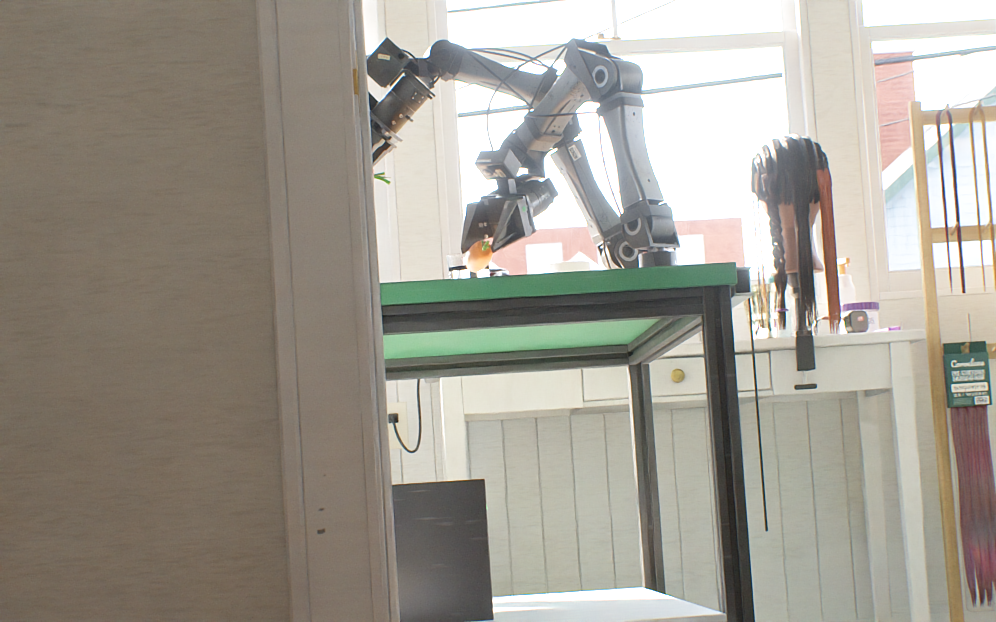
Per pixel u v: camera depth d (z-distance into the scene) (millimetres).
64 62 2720
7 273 2693
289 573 2648
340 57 2713
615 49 5582
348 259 2695
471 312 3360
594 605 3863
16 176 2704
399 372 4489
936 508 5470
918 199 5336
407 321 3355
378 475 2692
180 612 2666
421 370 4492
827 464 5468
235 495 2682
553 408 4971
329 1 2723
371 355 2704
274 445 2689
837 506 5460
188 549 2674
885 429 5482
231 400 2692
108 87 2719
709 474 5456
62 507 2671
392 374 4488
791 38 5605
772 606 5430
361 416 2676
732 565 3334
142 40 2726
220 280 2704
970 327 5514
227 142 2720
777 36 5603
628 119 3829
